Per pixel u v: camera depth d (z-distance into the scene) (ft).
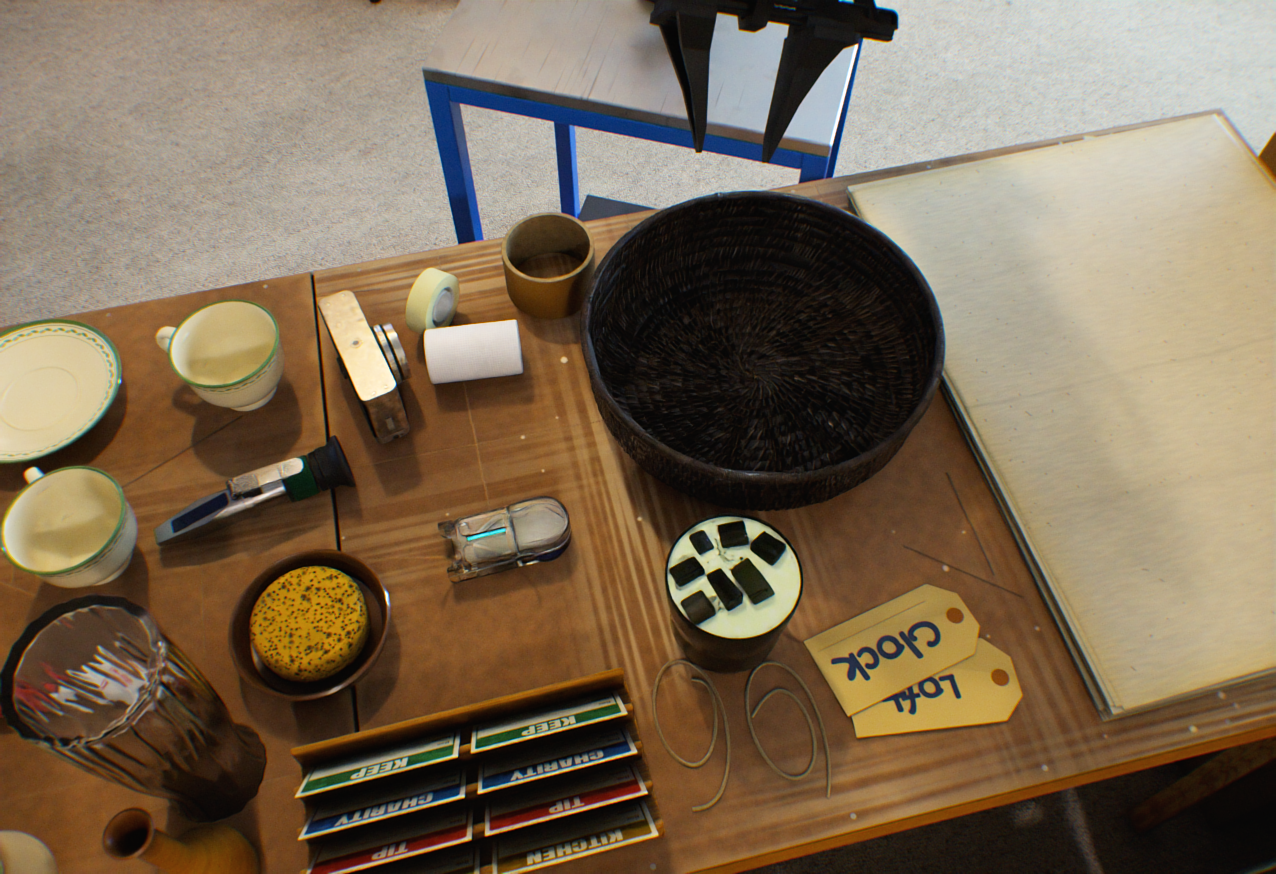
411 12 7.481
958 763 2.292
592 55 3.386
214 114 6.943
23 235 6.395
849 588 2.511
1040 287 2.895
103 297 6.134
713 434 2.729
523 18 3.486
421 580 2.531
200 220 6.447
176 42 7.331
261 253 6.302
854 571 2.534
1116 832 4.527
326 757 2.255
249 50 7.279
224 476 2.688
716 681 2.394
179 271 6.233
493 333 2.736
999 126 6.819
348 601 2.373
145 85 7.099
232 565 2.556
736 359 2.852
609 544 2.577
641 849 2.205
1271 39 7.246
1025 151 3.176
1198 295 2.875
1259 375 2.734
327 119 6.909
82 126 6.894
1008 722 2.339
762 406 2.773
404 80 7.103
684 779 2.280
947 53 7.199
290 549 2.578
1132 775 4.652
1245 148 3.172
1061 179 3.110
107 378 2.789
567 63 3.366
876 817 2.235
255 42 7.323
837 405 2.771
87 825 2.240
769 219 2.922
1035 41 7.256
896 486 2.655
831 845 2.309
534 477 2.678
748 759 2.301
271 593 2.385
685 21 1.903
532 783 2.220
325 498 2.652
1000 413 2.680
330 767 2.226
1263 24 7.330
